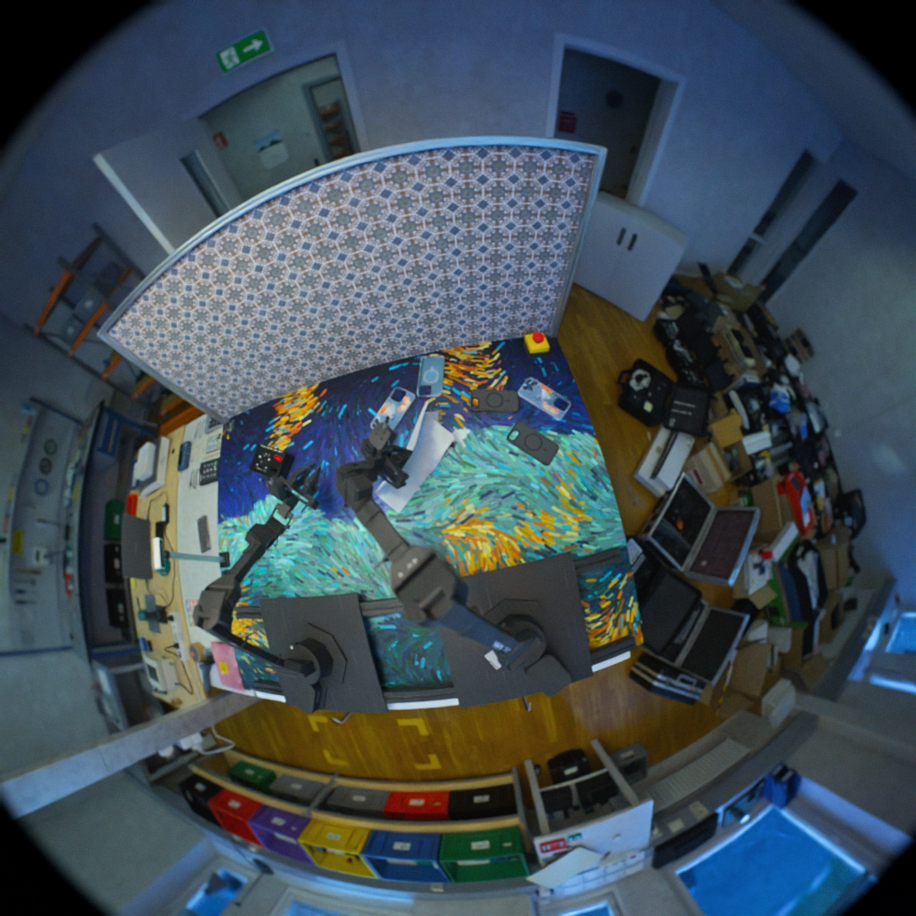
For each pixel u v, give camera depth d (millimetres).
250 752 1129
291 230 394
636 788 944
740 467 1501
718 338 1782
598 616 731
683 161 921
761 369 1540
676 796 662
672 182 1166
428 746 1264
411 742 1272
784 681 812
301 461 878
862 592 887
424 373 943
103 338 276
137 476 851
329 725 1288
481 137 283
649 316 2056
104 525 1232
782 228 1095
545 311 860
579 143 287
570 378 929
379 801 939
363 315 728
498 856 490
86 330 571
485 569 780
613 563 770
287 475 861
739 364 1628
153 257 793
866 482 1040
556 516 812
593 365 1902
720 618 1168
